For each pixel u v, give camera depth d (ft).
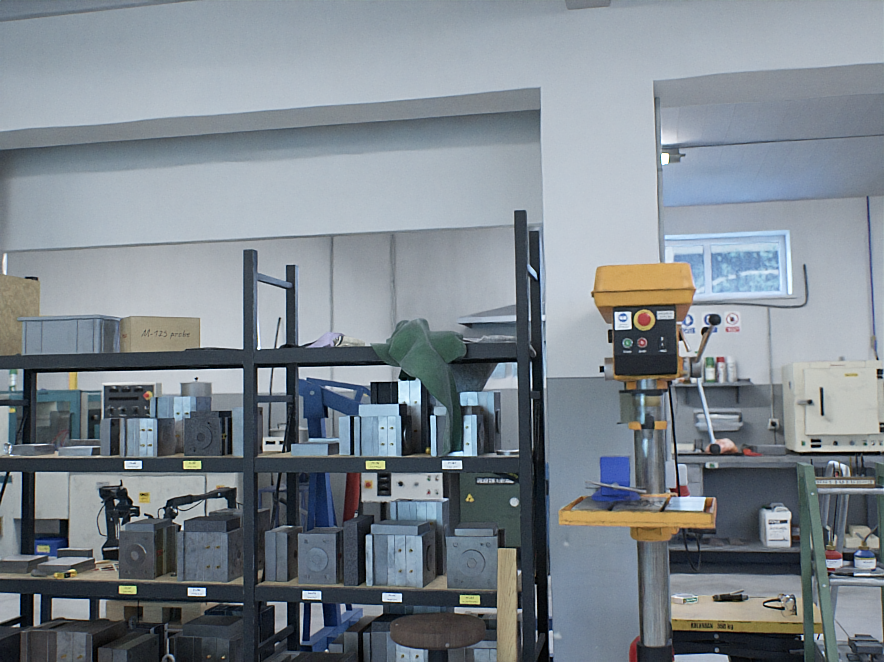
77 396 24.245
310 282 27.540
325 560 12.653
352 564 12.543
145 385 23.626
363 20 13.048
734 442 24.922
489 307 26.454
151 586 12.931
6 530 24.247
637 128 12.207
